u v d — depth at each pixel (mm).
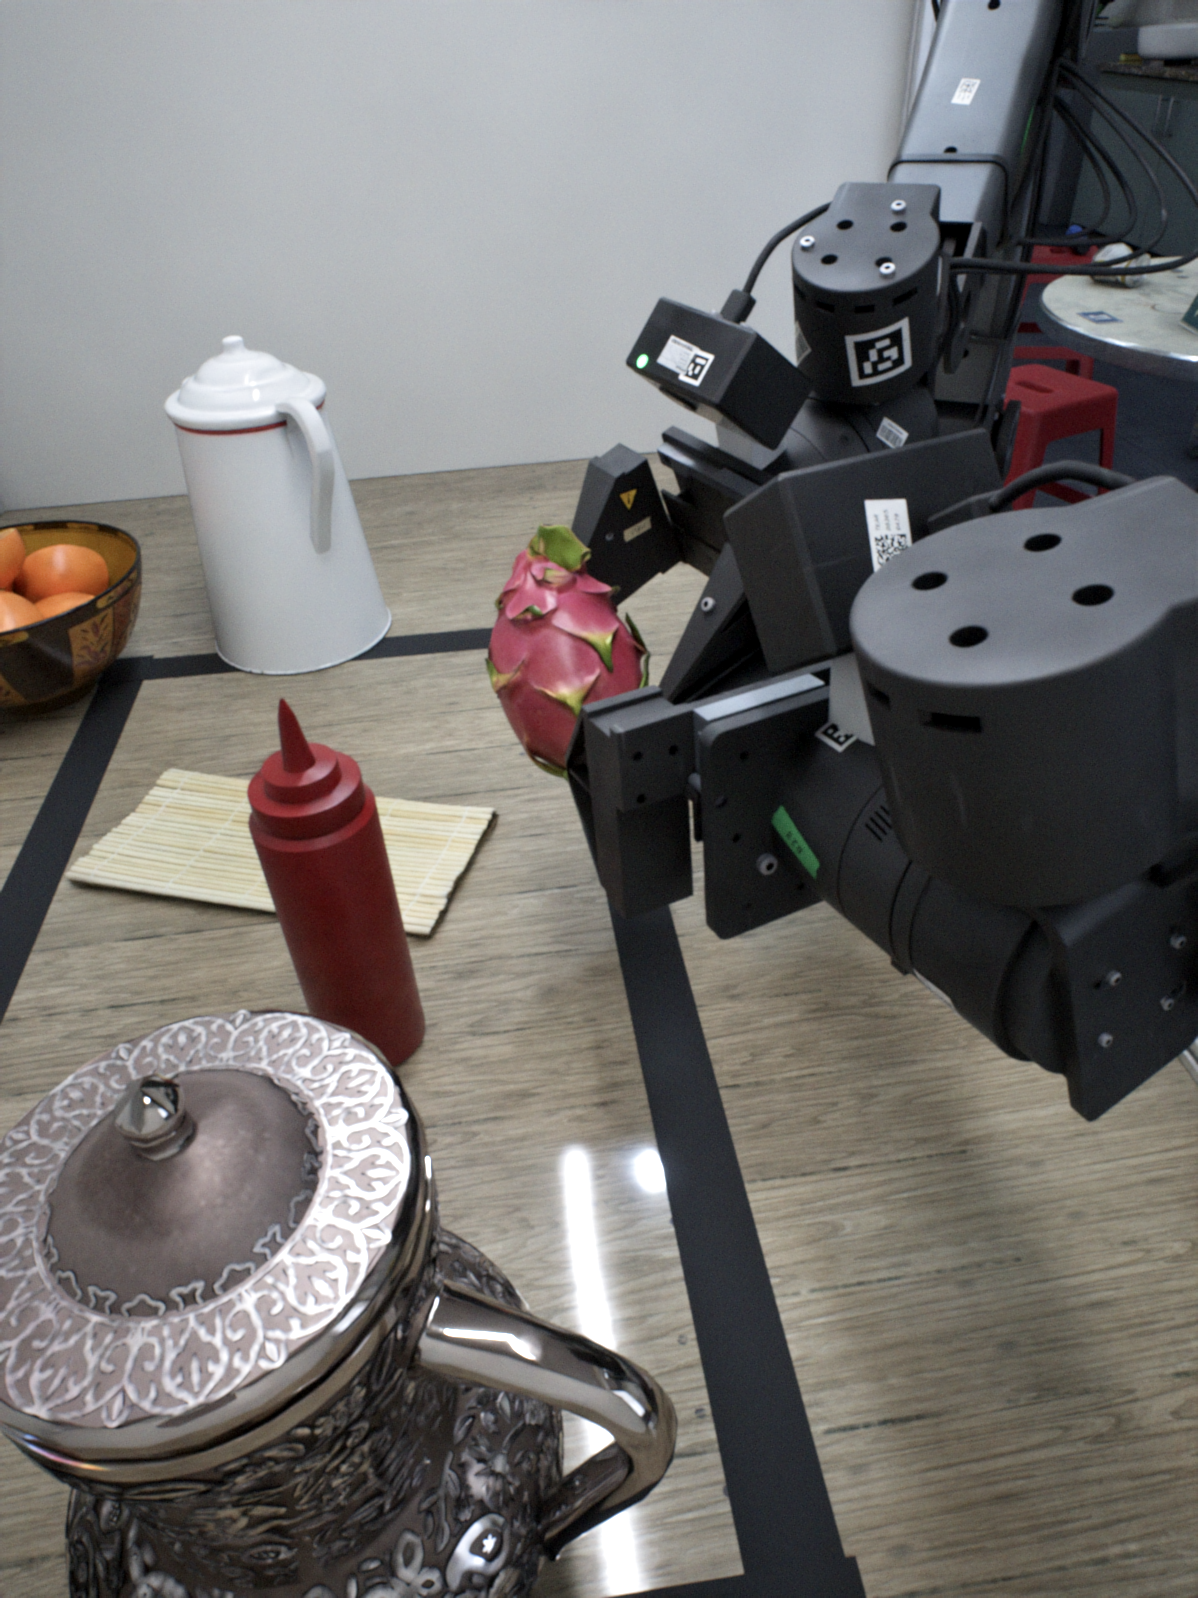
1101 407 2274
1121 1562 353
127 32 915
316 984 484
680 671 460
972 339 741
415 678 830
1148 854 204
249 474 757
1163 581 183
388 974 492
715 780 289
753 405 426
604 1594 352
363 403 1131
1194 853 222
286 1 916
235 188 996
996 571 203
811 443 480
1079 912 216
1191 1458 376
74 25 908
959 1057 519
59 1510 379
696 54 978
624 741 289
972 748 190
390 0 925
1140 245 4979
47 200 982
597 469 512
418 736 765
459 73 963
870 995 553
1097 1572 351
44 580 800
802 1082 511
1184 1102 493
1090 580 191
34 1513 379
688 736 299
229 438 743
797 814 294
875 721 210
